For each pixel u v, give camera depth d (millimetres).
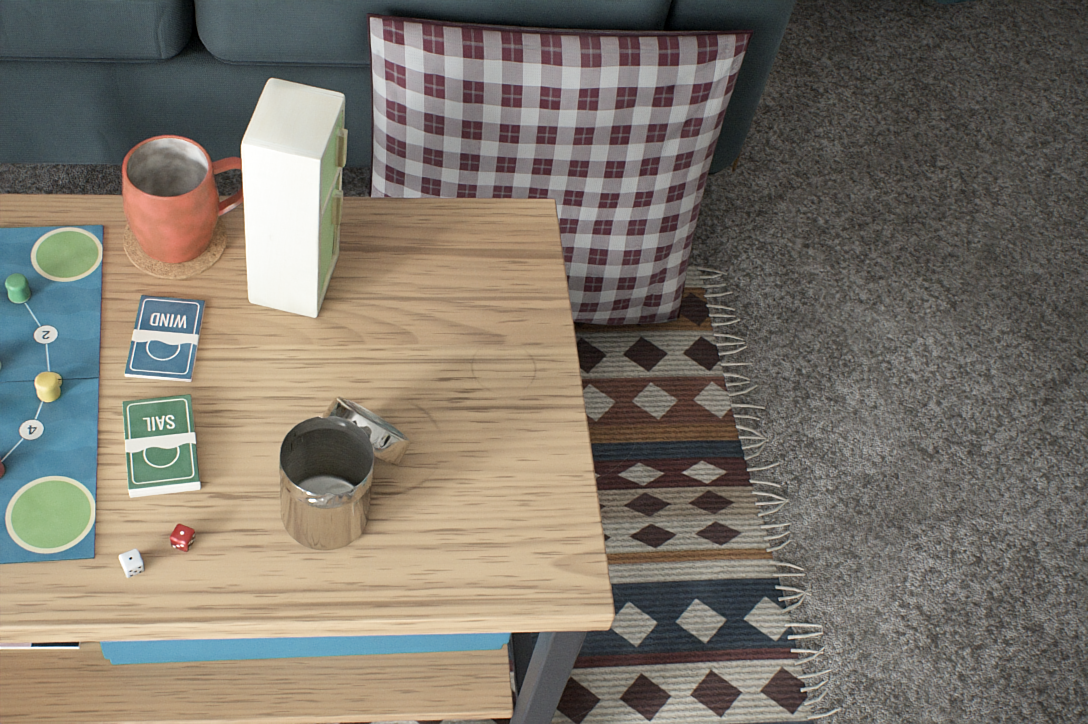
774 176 2030
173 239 1250
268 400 1221
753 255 1941
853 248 1963
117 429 1192
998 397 1835
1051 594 1673
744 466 1739
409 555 1146
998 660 1618
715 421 1773
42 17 1550
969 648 1624
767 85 2139
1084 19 2289
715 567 1652
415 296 1299
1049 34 2261
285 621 1105
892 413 1806
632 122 1583
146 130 1730
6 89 1661
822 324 1881
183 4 1572
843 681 1587
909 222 2000
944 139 2103
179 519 1148
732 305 1887
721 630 1606
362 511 1116
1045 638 1639
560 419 1234
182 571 1122
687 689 1562
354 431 1112
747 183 2018
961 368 1857
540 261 1335
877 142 2088
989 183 2057
